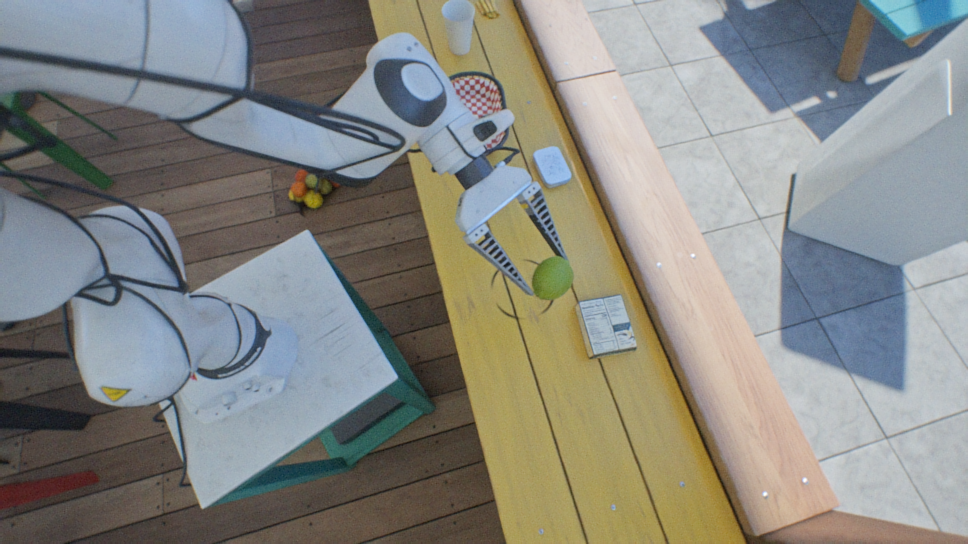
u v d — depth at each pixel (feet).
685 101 7.546
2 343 5.668
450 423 5.443
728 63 7.916
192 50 0.978
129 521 4.953
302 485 5.137
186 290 1.733
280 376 2.605
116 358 1.475
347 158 1.706
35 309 1.265
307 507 5.052
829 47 8.136
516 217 3.042
